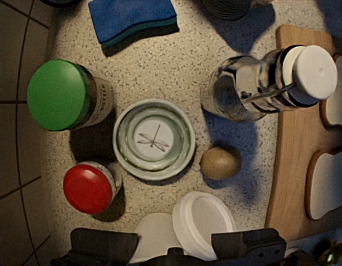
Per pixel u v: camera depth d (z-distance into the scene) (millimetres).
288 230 263
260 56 269
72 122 181
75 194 225
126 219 289
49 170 289
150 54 274
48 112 181
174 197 284
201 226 217
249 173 279
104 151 284
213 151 245
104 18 246
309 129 254
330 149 254
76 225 293
